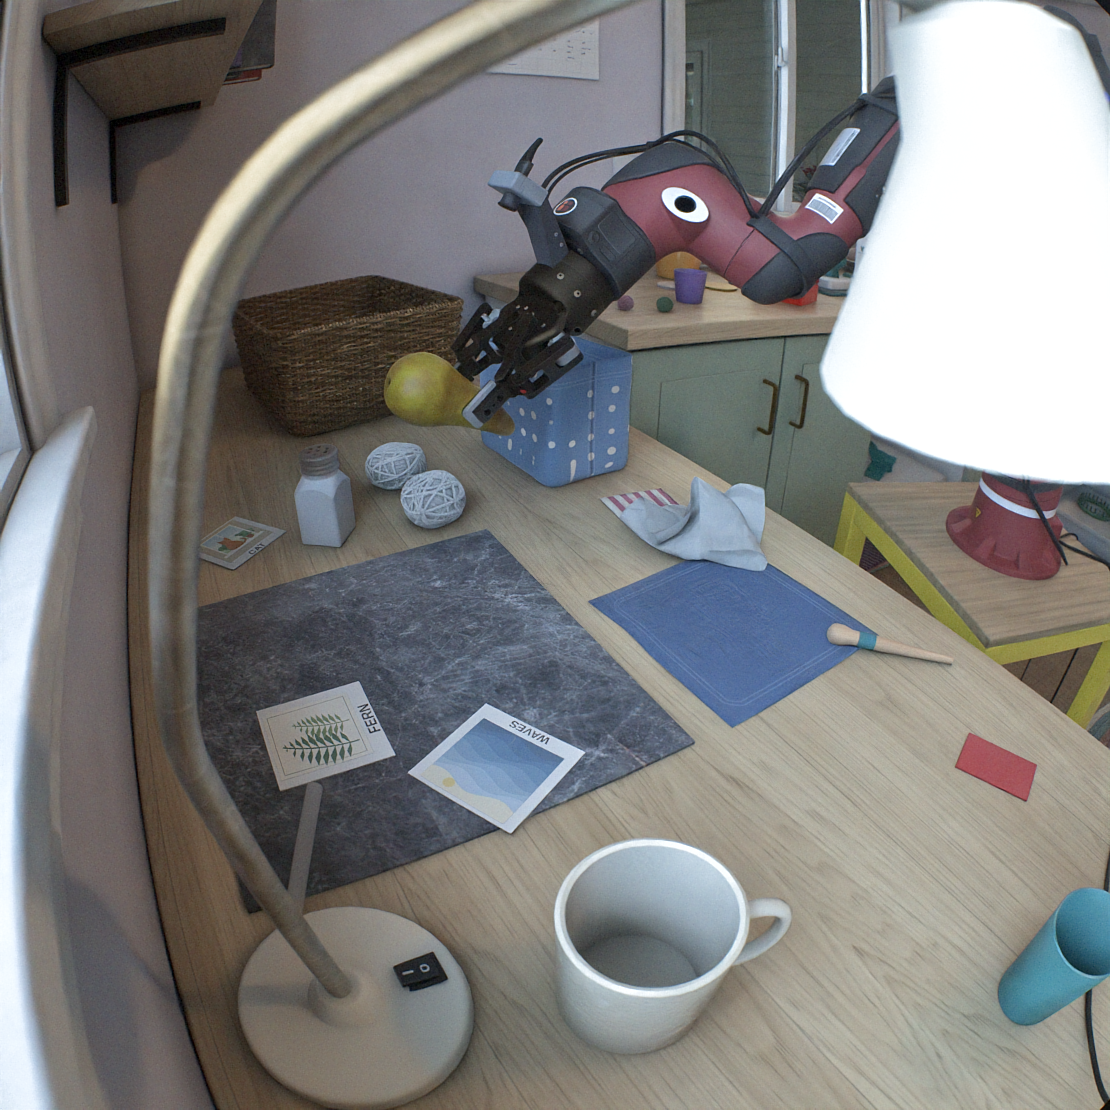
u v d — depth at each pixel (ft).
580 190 1.839
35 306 1.104
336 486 2.212
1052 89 0.235
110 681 1.474
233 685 1.689
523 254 4.888
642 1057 0.931
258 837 1.293
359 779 1.454
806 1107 0.808
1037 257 0.278
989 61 0.248
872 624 1.949
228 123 3.397
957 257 0.316
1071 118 0.240
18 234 0.981
